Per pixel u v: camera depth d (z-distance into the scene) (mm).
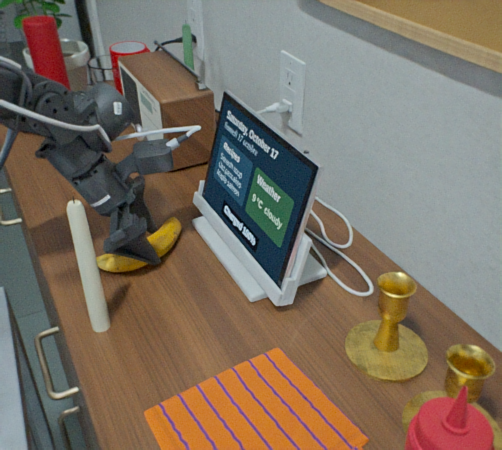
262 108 1047
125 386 627
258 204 739
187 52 1139
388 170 761
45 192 961
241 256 768
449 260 703
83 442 1523
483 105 596
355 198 849
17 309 1939
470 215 652
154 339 683
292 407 596
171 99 933
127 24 1700
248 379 624
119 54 1242
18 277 2075
